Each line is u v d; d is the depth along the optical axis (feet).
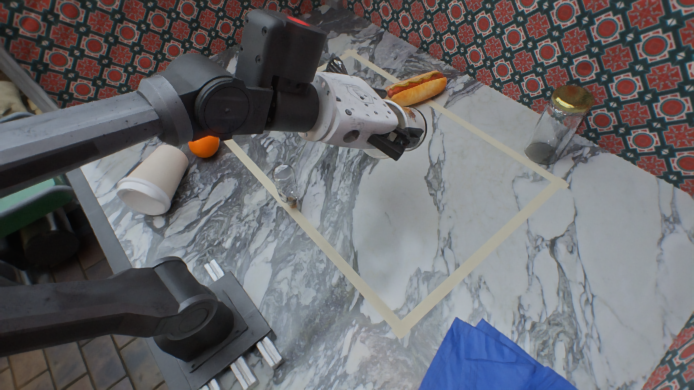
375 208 2.193
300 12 3.584
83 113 0.813
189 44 3.073
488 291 1.854
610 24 1.961
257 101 1.043
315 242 2.075
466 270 1.926
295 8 3.520
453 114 2.645
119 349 4.517
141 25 2.755
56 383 4.312
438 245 2.023
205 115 0.936
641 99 2.048
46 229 4.708
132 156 2.564
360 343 1.736
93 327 1.081
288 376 1.668
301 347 1.740
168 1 2.774
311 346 1.740
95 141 0.794
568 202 2.146
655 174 2.218
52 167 0.762
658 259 1.908
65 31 2.484
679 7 1.713
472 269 1.927
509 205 2.155
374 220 2.143
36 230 4.675
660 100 1.980
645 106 2.052
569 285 1.851
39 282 5.107
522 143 2.442
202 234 2.148
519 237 2.026
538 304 1.802
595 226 2.042
